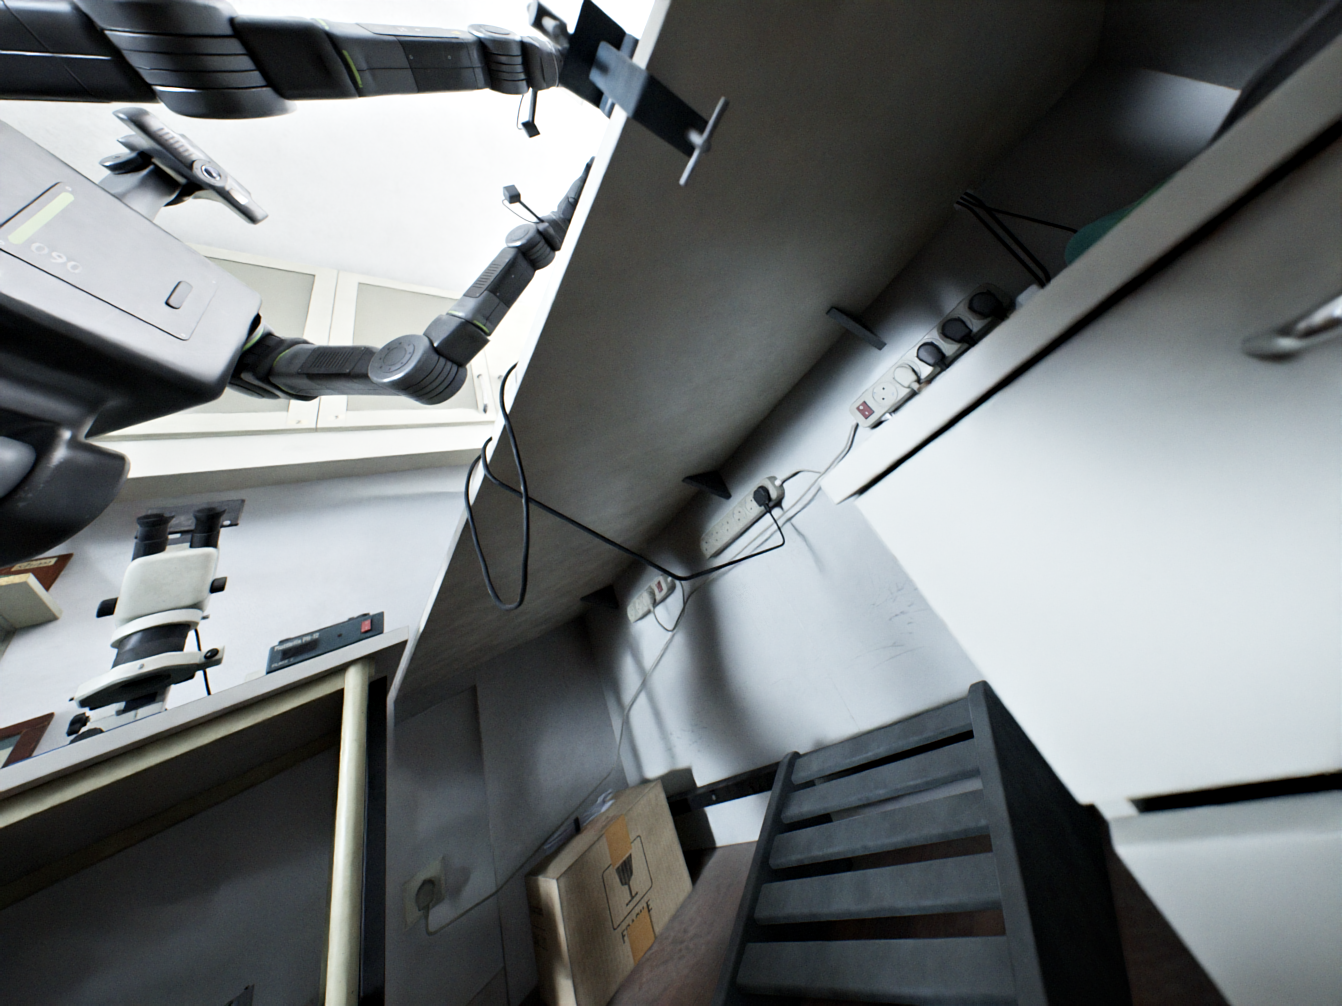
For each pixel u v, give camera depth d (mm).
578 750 1174
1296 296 140
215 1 323
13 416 362
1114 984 298
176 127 1241
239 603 1032
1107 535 170
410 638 1169
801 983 385
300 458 1113
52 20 291
